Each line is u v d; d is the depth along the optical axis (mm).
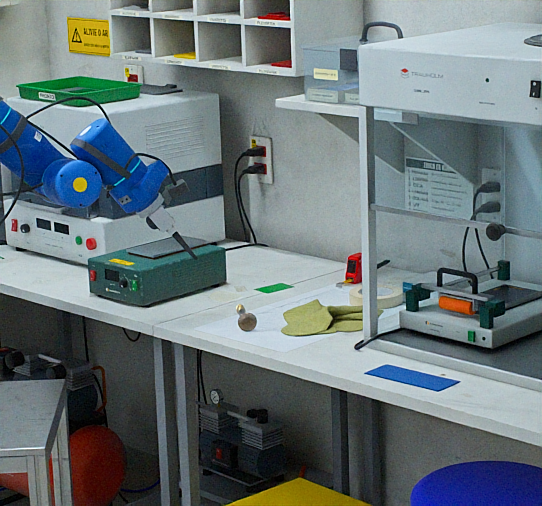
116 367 4804
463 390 3013
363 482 4138
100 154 3338
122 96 4019
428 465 3961
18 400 3612
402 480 4035
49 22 4705
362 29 3819
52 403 3584
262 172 4151
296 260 4013
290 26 3662
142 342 4689
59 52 4699
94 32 4557
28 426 3444
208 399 4523
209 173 4115
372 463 4027
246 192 4240
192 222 4100
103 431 4260
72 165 3324
